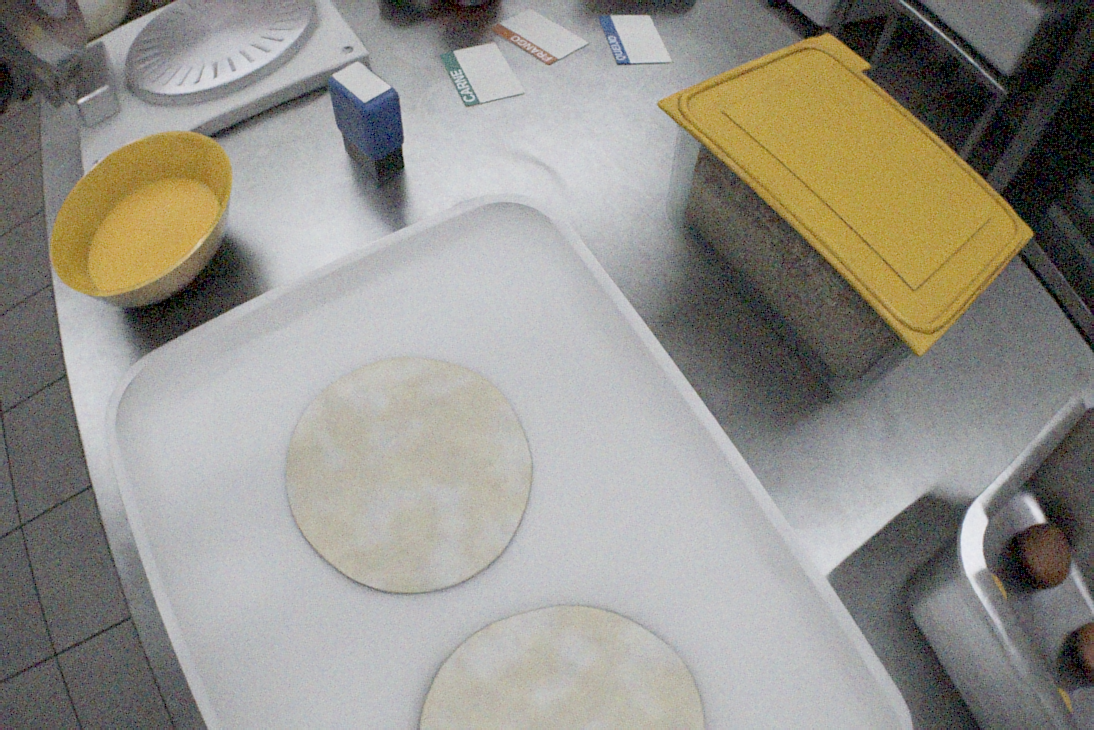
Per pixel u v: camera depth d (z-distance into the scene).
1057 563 0.353
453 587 0.367
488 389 0.418
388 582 0.361
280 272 0.459
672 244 0.484
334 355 0.427
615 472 0.402
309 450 0.394
